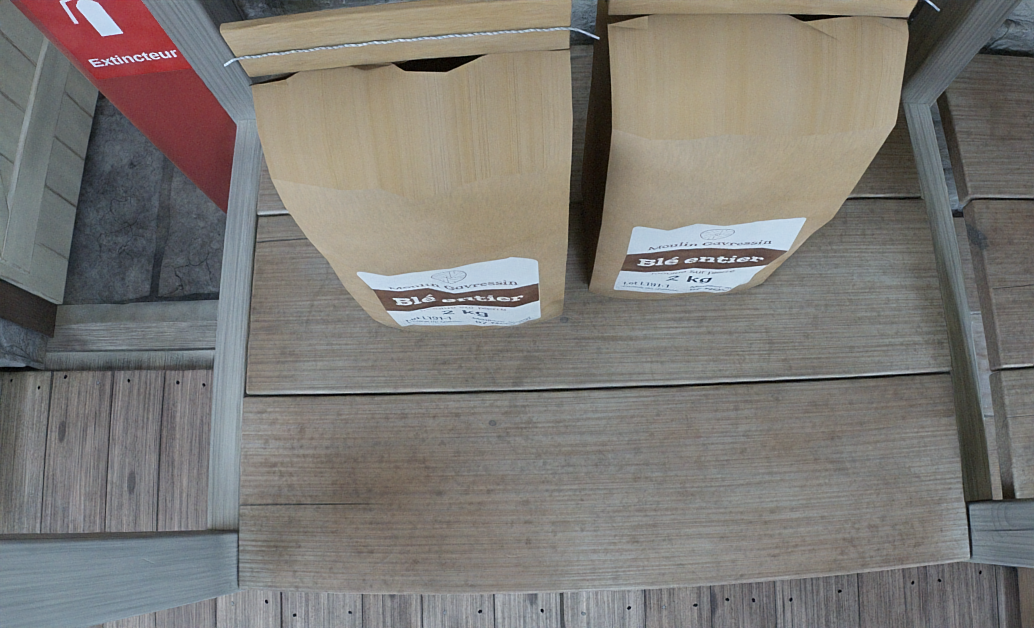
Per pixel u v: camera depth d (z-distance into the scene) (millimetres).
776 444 541
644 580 519
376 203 333
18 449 1996
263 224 592
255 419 552
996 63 623
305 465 543
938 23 545
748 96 320
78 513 1948
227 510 556
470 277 429
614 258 467
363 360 563
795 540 523
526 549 526
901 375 563
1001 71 621
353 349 565
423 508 534
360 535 529
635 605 1876
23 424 2015
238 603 1886
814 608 1860
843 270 574
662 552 523
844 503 529
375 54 299
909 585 1867
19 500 1957
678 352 560
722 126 328
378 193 328
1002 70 622
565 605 1881
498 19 283
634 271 492
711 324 565
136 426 2012
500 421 549
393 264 394
